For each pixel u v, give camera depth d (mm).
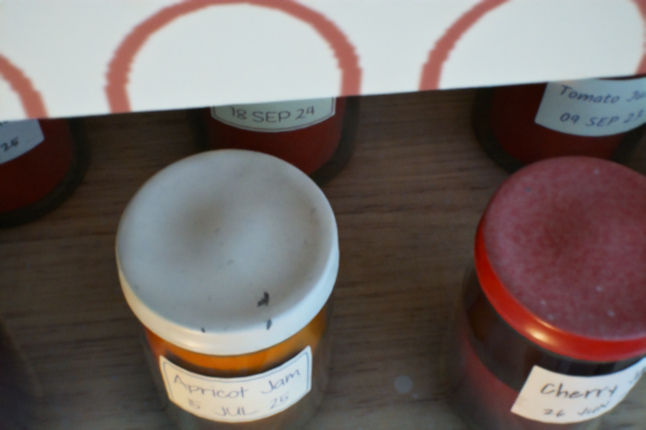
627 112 385
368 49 76
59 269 403
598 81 367
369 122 457
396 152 446
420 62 78
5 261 405
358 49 76
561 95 379
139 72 75
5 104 76
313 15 72
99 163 438
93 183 431
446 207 428
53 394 369
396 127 456
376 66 78
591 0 74
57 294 396
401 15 73
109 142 446
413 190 433
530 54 79
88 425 362
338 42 75
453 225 422
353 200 429
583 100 377
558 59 80
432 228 421
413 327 391
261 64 76
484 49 78
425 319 393
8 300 394
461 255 412
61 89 76
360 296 399
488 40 77
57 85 75
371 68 78
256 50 75
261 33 73
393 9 72
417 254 412
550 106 387
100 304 394
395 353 383
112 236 414
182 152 443
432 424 366
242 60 75
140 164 438
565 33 77
